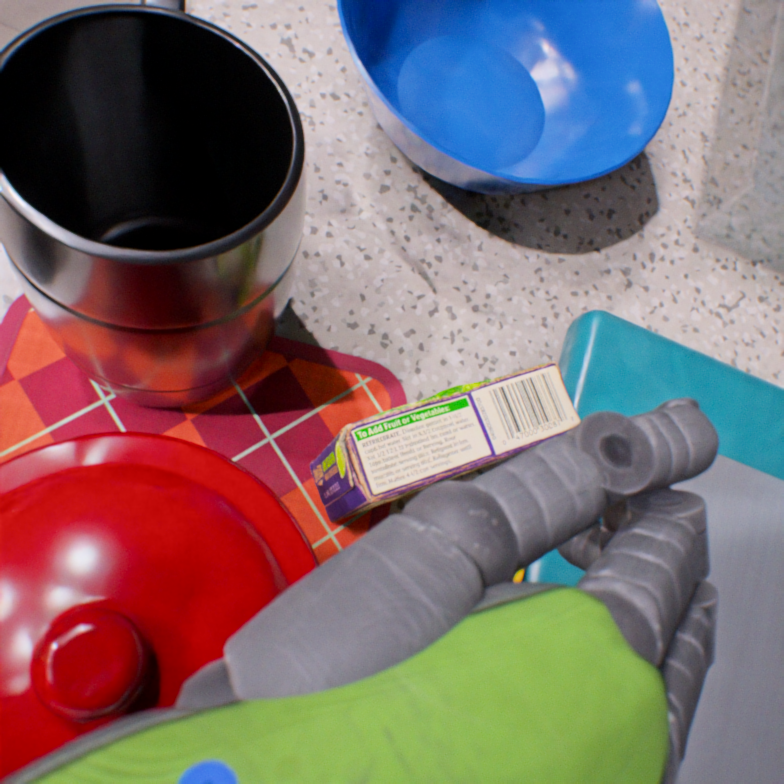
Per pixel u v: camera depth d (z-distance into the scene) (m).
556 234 0.360
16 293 0.286
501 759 0.088
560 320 0.347
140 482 0.169
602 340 0.315
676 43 0.418
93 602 0.150
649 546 0.128
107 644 0.139
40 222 0.170
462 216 0.349
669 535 0.132
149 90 0.230
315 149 0.338
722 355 0.366
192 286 0.187
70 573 0.152
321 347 0.310
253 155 0.244
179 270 0.179
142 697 0.148
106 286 0.182
